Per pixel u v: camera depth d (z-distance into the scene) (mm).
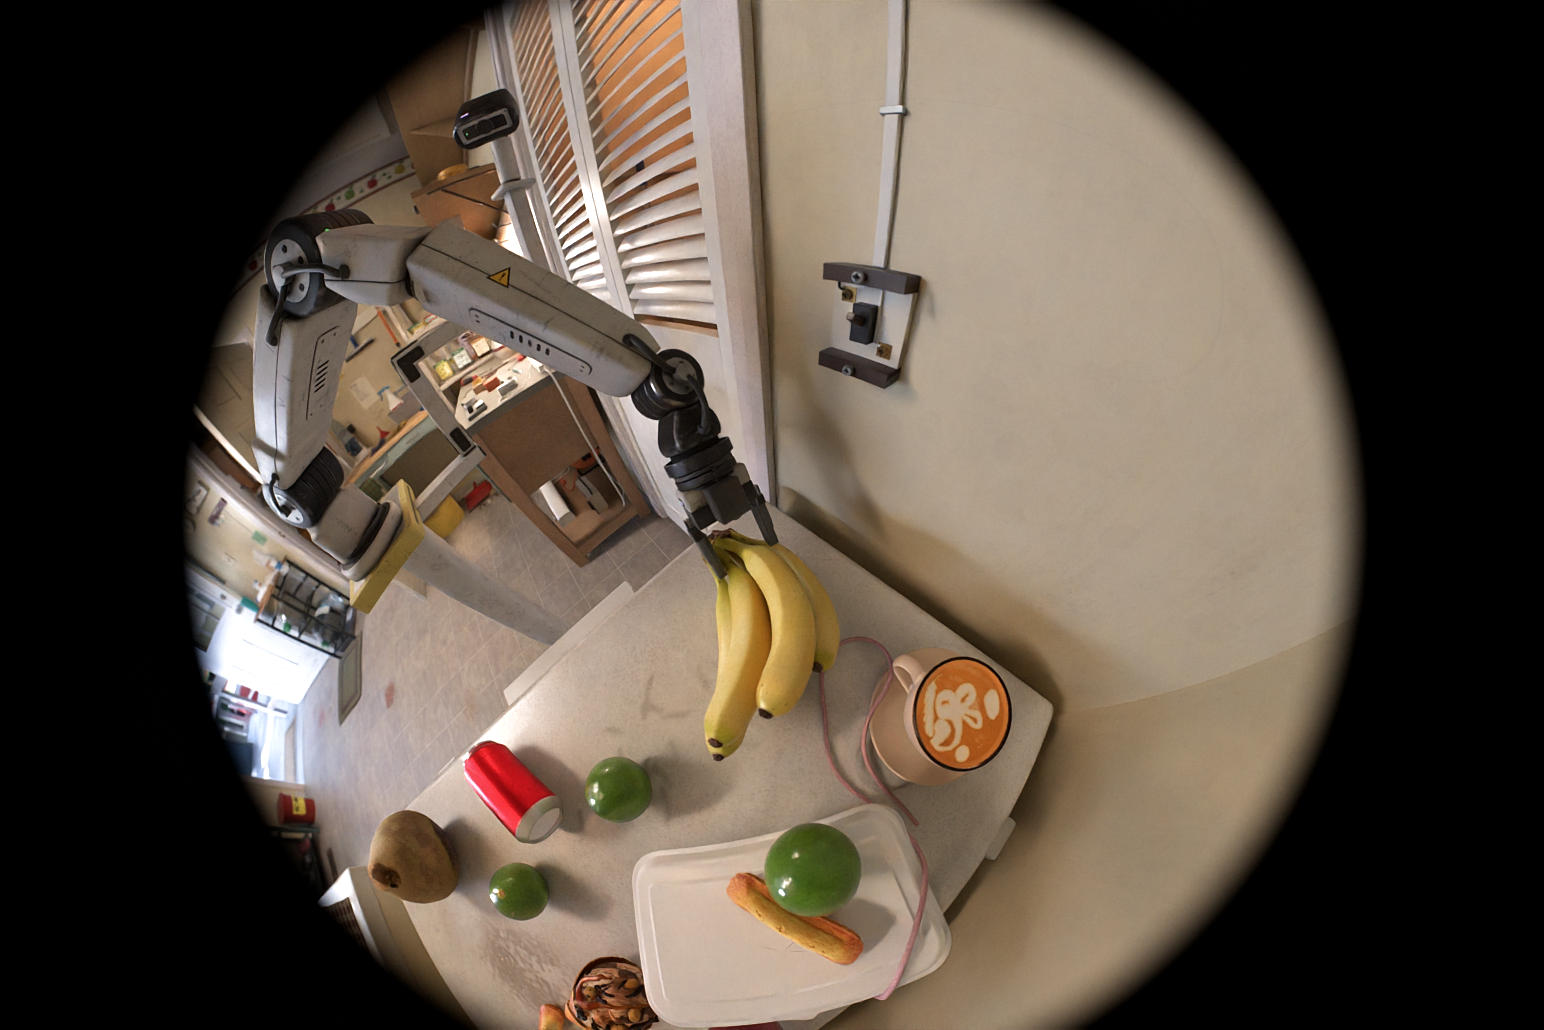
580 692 276
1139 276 57
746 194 164
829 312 225
